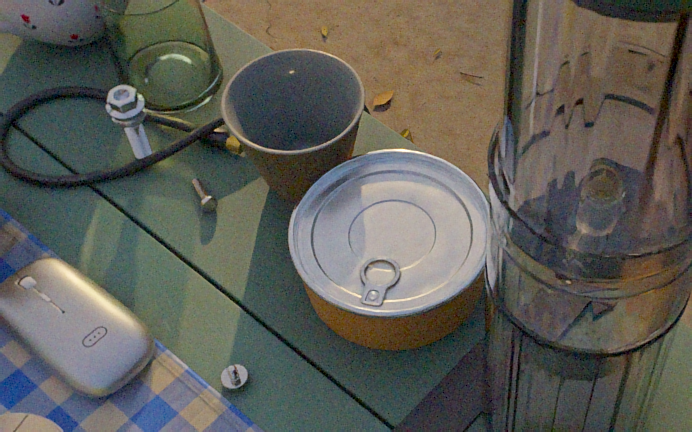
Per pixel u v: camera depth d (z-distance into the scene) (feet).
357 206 2.153
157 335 2.142
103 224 2.303
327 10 5.355
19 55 2.596
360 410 2.044
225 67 2.575
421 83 5.064
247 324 2.156
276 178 2.212
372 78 5.084
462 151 4.819
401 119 4.932
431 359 2.108
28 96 2.519
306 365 2.101
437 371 2.092
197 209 2.326
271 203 2.335
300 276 2.033
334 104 2.299
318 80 2.281
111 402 2.054
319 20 5.314
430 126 4.907
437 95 5.019
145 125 2.467
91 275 2.227
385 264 2.073
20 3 2.424
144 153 2.389
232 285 2.211
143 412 2.041
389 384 2.076
